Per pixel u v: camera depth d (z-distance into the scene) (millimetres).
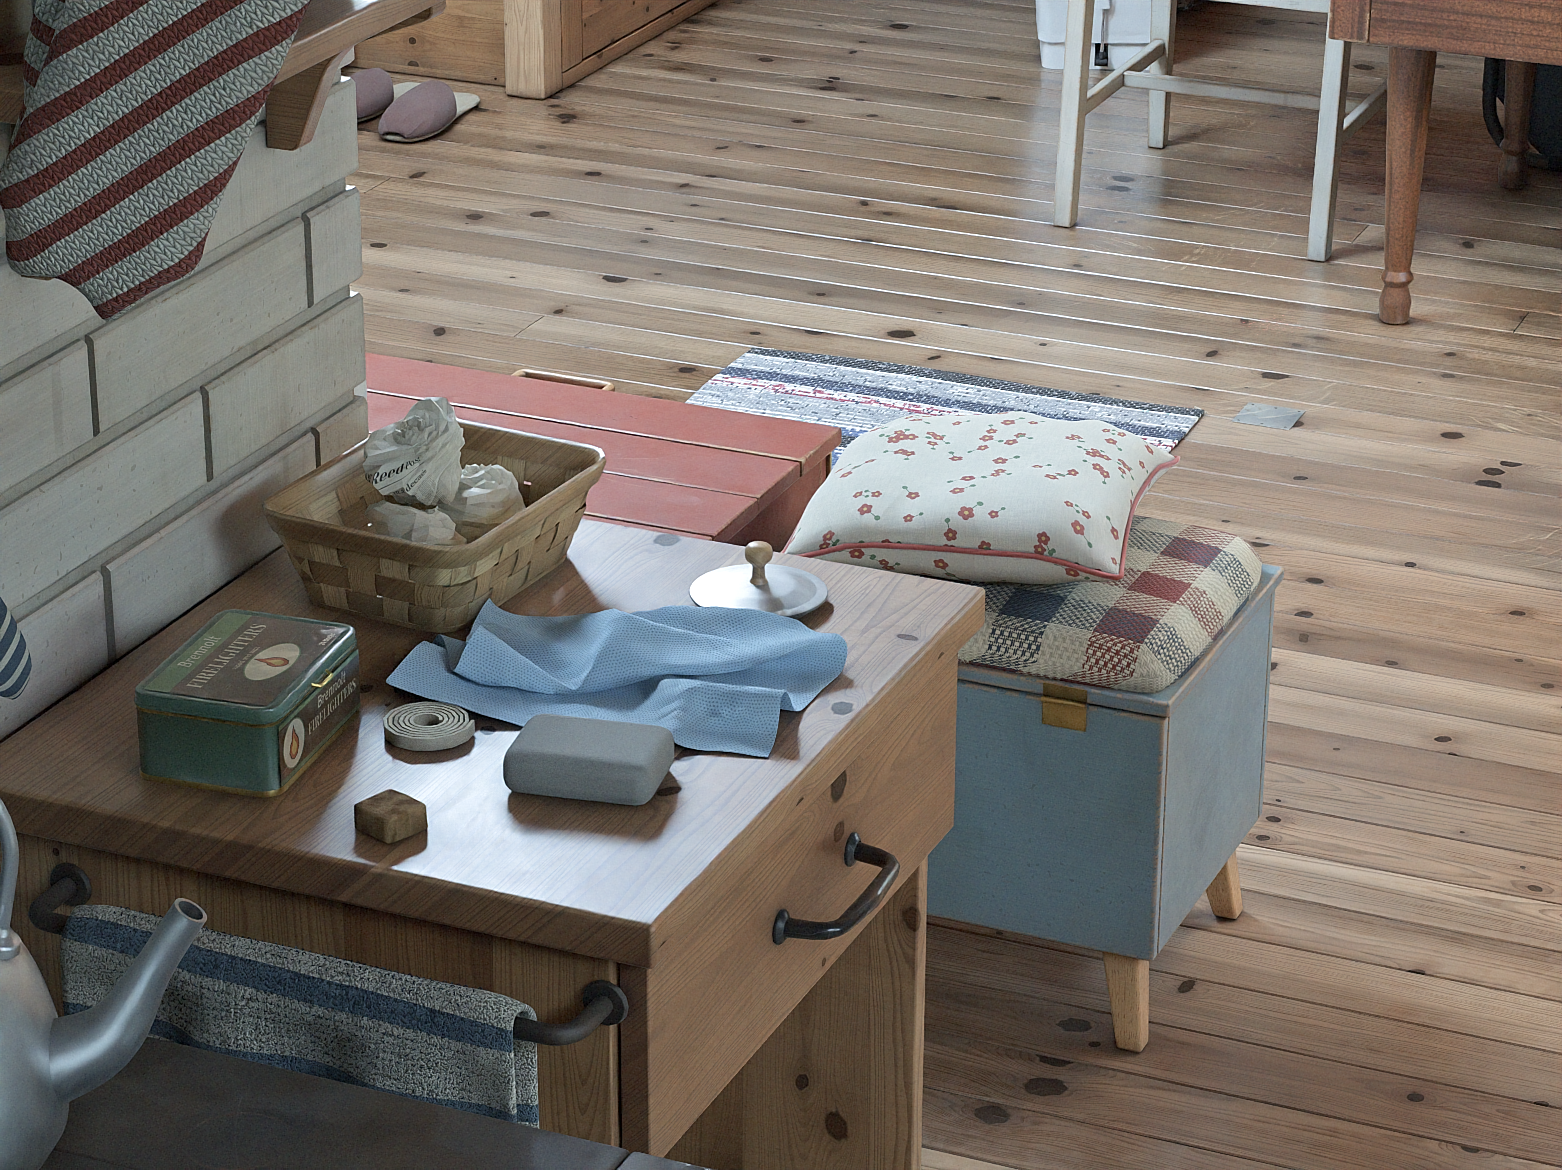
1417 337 5258
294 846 2203
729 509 3596
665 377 5101
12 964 1790
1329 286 5449
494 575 2485
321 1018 2170
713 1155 2768
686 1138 2772
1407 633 4360
